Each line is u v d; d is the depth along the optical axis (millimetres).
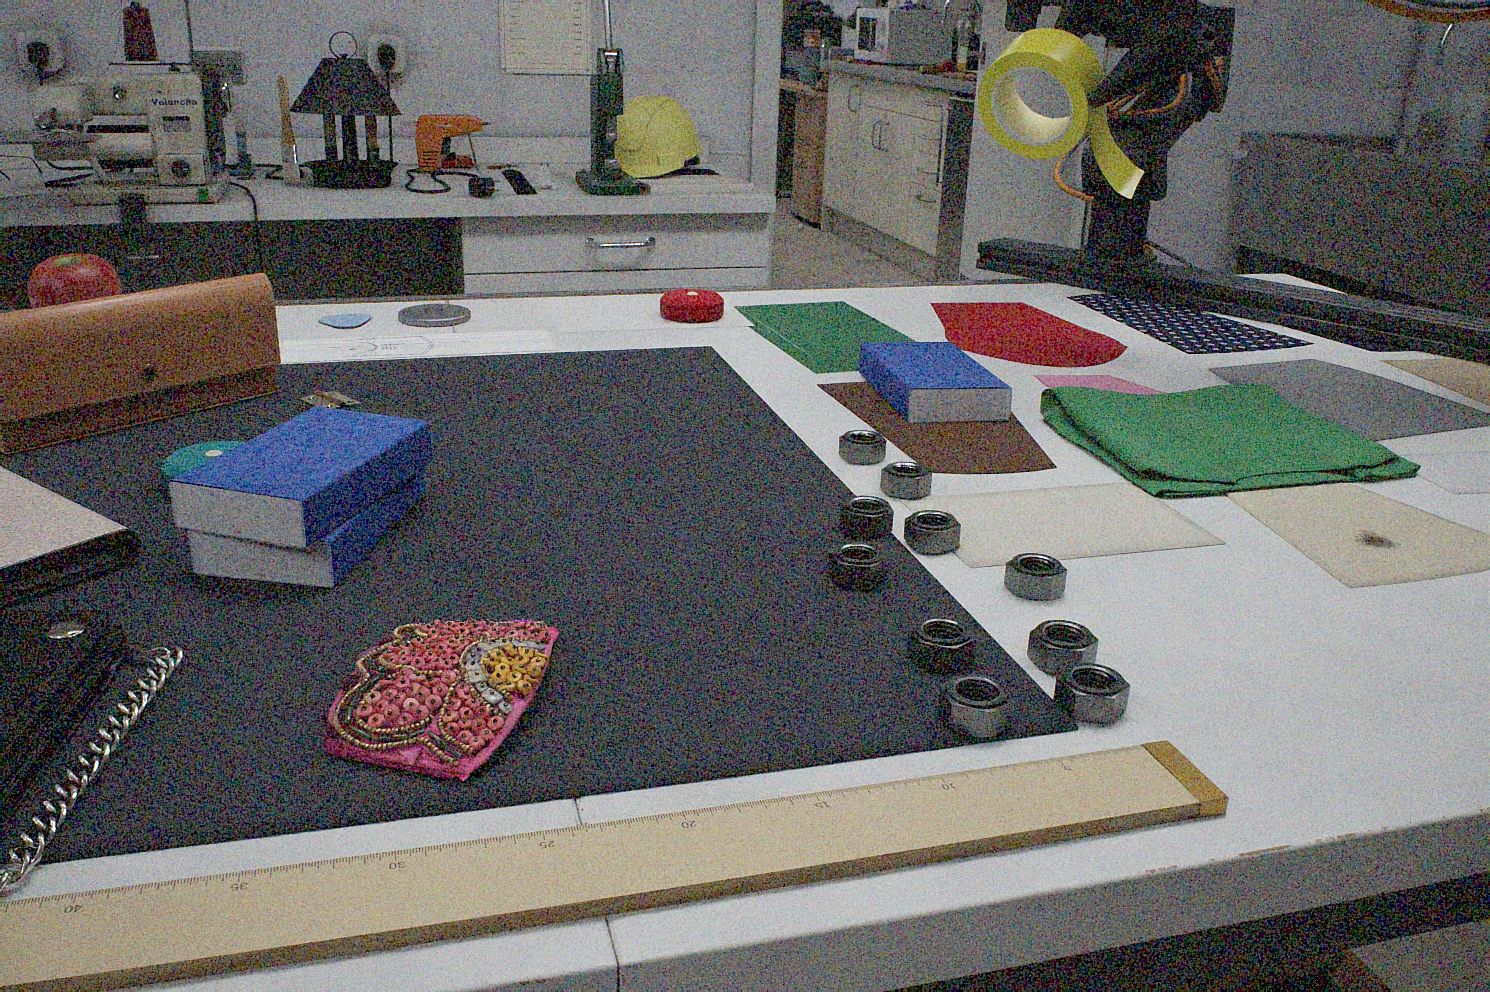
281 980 373
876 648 577
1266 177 3359
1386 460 831
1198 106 1440
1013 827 444
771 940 398
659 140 2830
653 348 1058
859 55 6611
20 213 2250
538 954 387
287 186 2564
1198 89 1422
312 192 2496
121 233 2825
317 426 689
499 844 426
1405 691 557
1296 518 748
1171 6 939
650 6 2985
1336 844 455
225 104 2407
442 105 2942
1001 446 852
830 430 876
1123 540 707
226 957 373
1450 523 748
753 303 1237
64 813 433
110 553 631
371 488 651
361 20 2828
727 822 442
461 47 2906
